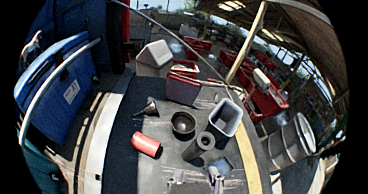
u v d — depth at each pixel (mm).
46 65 115
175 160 381
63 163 179
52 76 153
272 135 1055
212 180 92
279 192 618
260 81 895
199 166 377
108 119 431
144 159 355
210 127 417
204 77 2291
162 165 355
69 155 226
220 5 3838
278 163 740
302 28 678
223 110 541
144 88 633
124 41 624
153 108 475
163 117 516
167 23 6015
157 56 1014
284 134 790
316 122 1515
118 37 501
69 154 229
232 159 415
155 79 718
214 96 717
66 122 284
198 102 643
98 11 323
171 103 594
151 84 673
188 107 598
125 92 587
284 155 679
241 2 2761
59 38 296
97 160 284
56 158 165
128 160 334
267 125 1639
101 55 567
